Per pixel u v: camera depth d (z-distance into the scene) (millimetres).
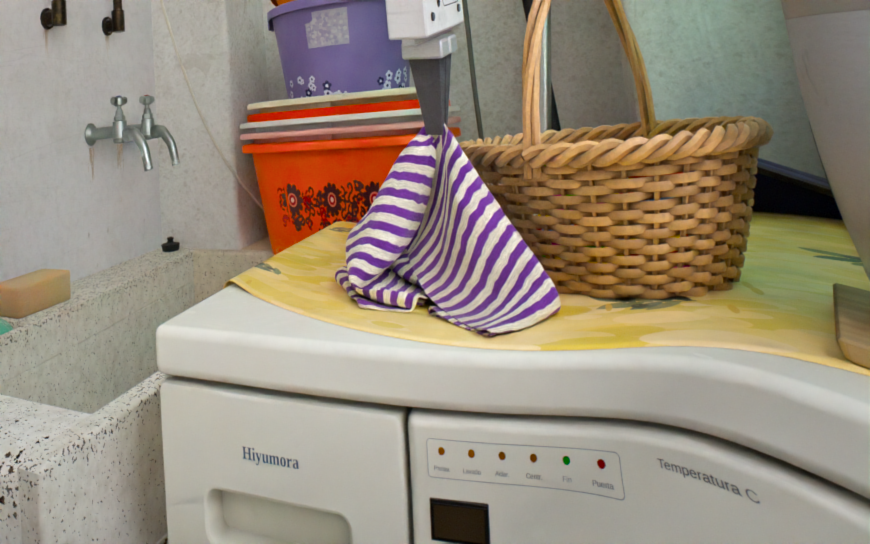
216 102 1326
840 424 318
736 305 412
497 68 1222
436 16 532
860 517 319
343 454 447
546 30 966
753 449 338
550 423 381
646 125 574
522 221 524
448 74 562
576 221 479
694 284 436
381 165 1042
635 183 438
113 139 1169
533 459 380
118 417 575
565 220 485
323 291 589
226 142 1306
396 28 527
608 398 361
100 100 1249
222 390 504
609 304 450
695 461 339
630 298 453
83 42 1225
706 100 854
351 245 576
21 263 1038
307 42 1131
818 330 383
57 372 921
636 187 438
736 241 434
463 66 1255
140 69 1374
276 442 475
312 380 462
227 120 1309
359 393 443
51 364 912
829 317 404
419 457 419
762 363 338
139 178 1329
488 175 555
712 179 421
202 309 572
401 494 424
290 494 465
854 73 362
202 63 1352
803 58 385
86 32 1236
